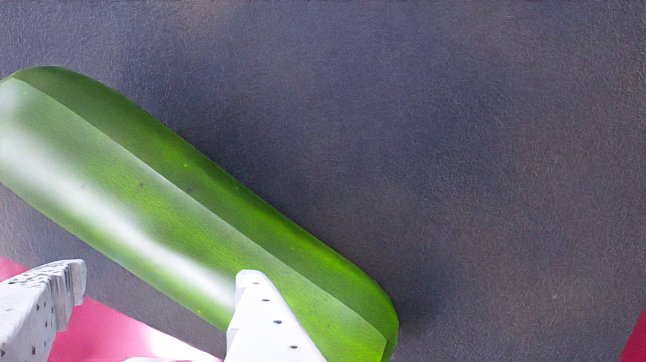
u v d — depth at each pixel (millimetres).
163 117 180
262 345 79
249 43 167
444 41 150
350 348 131
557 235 150
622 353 153
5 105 131
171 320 193
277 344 79
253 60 167
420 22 151
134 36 178
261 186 174
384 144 160
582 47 140
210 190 143
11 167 134
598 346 151
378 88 158
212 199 141
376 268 167
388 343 136
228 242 137
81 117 135
